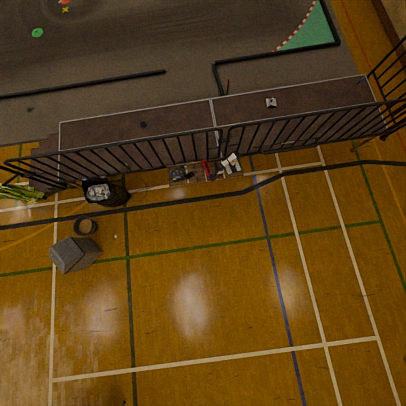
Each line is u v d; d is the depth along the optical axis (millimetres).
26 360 3593
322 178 4079
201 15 5270
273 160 4227
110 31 5311
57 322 3713
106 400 3385
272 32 5013
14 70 5176
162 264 3854
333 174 4086
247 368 3383
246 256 3805
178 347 3512
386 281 3577
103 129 3725
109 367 3497
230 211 4023
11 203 4320
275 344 3443
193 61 4935
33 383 3503
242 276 3726
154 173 4304
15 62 5237
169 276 3796
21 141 4665
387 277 3591
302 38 4912
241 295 3652
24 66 5189
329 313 3508
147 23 5306
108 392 3411
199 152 3511
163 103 4699
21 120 4802
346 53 4748
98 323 3672
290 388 3285
